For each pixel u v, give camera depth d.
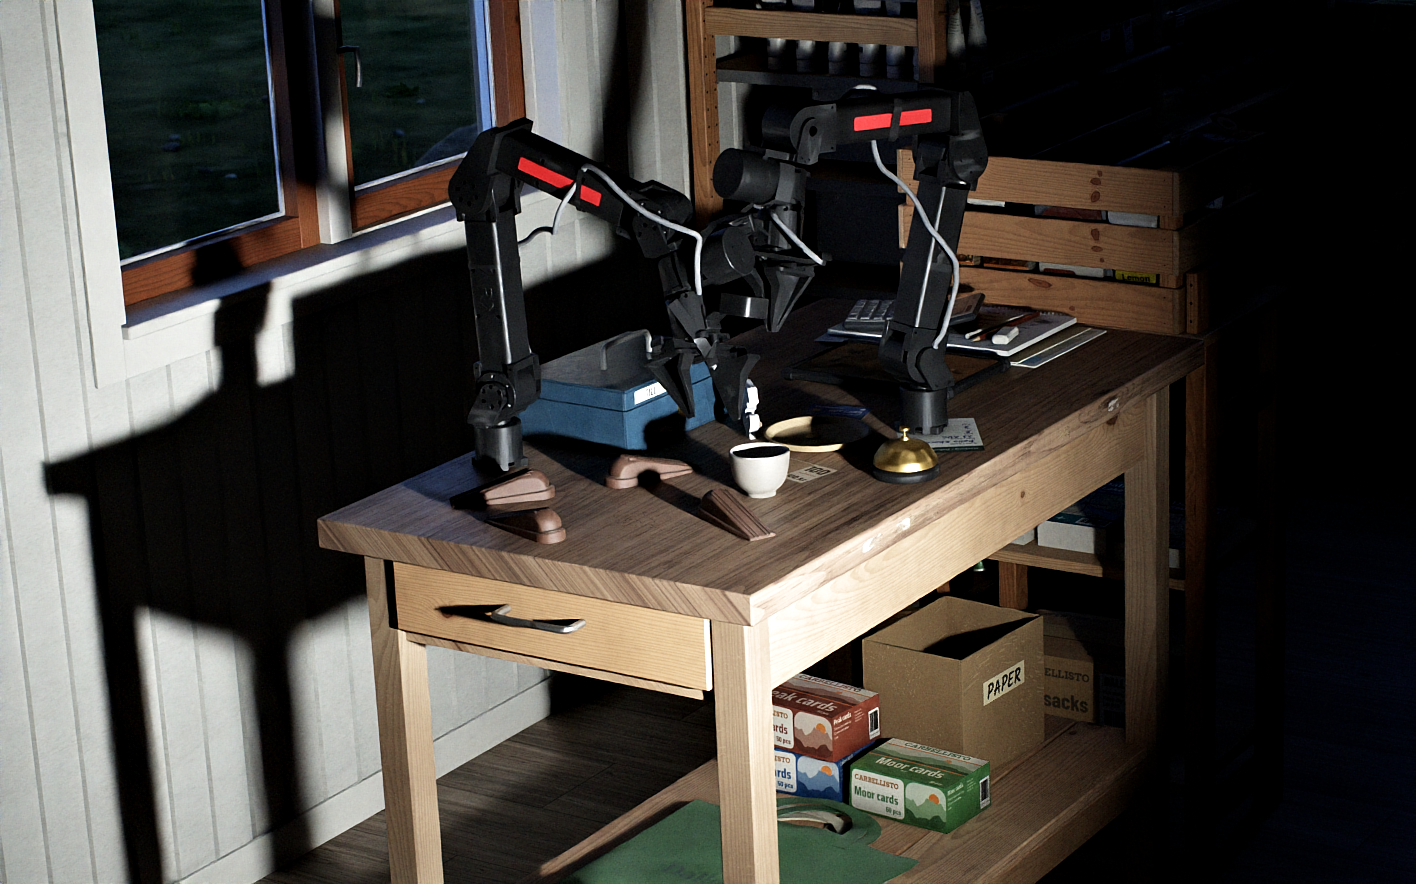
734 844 3.523
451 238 4.904
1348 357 6.752
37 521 4.218
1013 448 3.849
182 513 4.470
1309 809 4.783
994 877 4.071
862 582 3.669
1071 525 4.595
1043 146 5.522
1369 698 5.213
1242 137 4.444
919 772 4.211
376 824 4.892
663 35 5.348
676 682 3.497
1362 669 5.344
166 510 4.434
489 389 3.801
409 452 4.896
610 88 5.234
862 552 3.555
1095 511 4.649
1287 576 5.824
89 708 4.353
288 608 4.694
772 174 3.678
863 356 4.243
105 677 4.372
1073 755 4.420
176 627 4.485
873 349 4.276
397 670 3.748
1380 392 6.732
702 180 5.433
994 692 4.341
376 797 4.928
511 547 3.559
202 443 4.481
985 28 5.609
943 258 3.863
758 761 3.486
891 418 3.999
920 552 3.783
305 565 4.719
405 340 4.850
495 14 5.079
